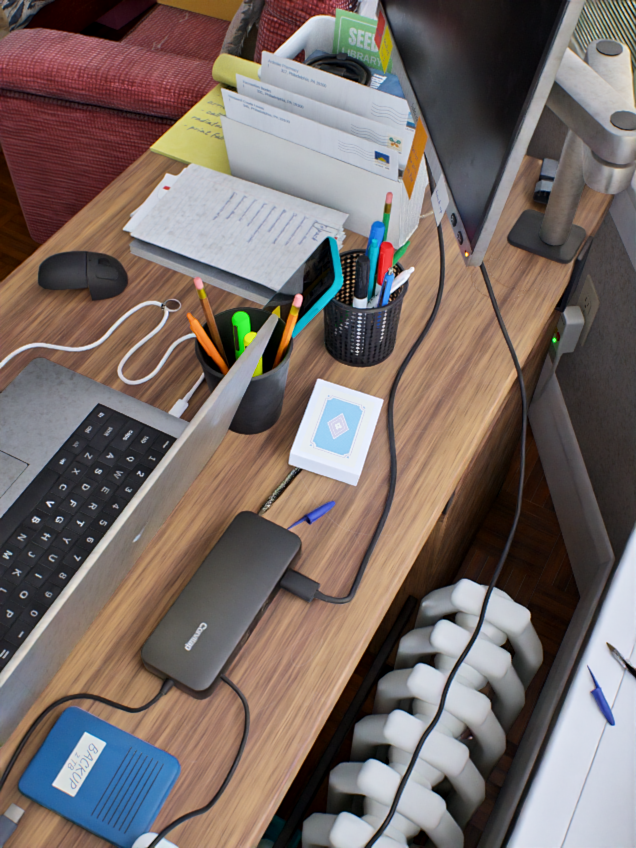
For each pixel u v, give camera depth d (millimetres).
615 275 1420
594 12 1309
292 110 1028
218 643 751
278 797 706
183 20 2096
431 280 1052
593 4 1306
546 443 1765
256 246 1024
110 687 751
